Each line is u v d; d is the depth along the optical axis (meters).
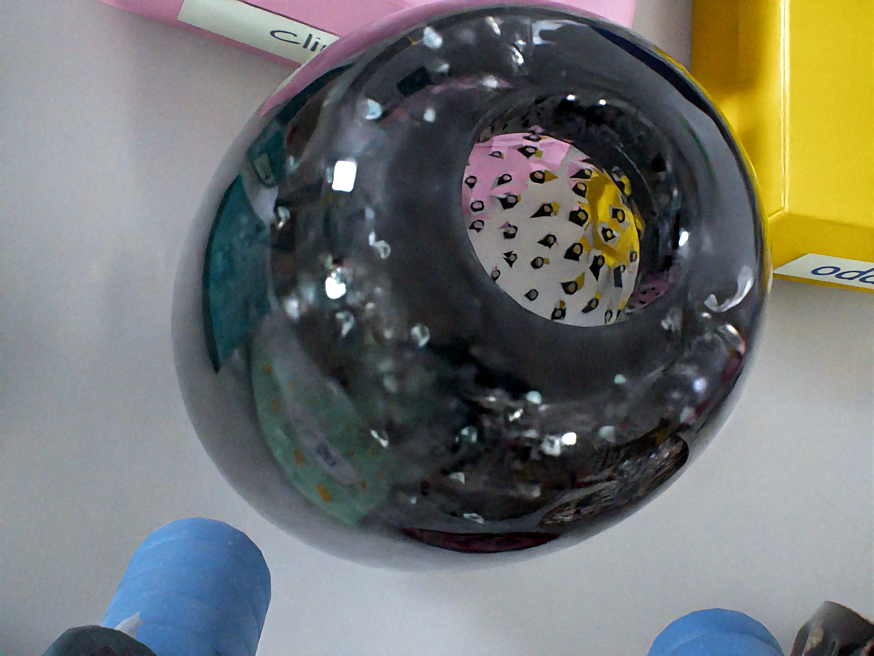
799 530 0.387
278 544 0.346
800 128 0.348
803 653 0.335
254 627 0.160
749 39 0.370
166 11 0.358
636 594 0.370
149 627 0.147
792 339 0.399
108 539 0.335
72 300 0.344
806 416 0.395
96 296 0.346
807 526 0.388
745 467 0.386
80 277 0.346
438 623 0.353
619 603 0.368
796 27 0.353
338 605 0.347
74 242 0.347
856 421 0.399
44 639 0.327
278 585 0.344
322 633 0.345
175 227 0.355
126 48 0.361
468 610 0.356
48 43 0.356
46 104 0.352
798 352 0.398
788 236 0.357
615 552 0.370
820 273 0.392
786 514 0.387
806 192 0.344
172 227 0.355
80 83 0.356
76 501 0.335
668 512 0.377
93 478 0.337
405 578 0.353
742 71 0.371
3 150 0.347
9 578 0.327
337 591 0.348
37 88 0.353
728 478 0.384
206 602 0.155
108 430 0.340
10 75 0.351
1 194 0.345
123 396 0.343
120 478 0.339
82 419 0.339
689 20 0.411
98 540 0.334
